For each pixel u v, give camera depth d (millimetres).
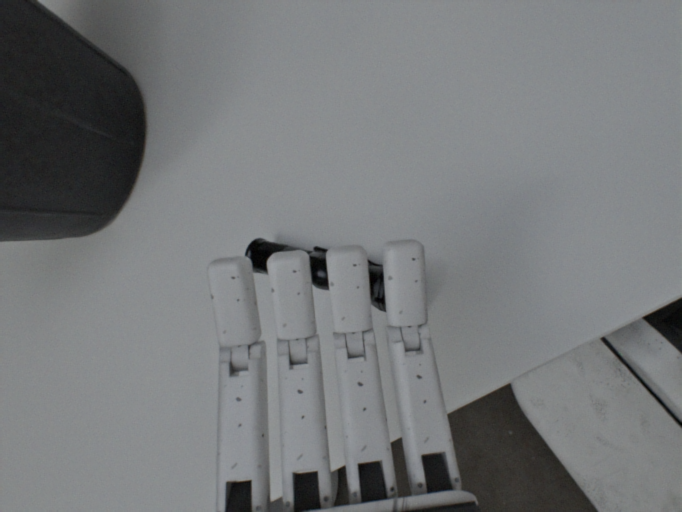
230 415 114
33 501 408
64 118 291
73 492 373
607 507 484
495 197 206
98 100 318
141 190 365
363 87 254
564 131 193
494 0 216
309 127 273
